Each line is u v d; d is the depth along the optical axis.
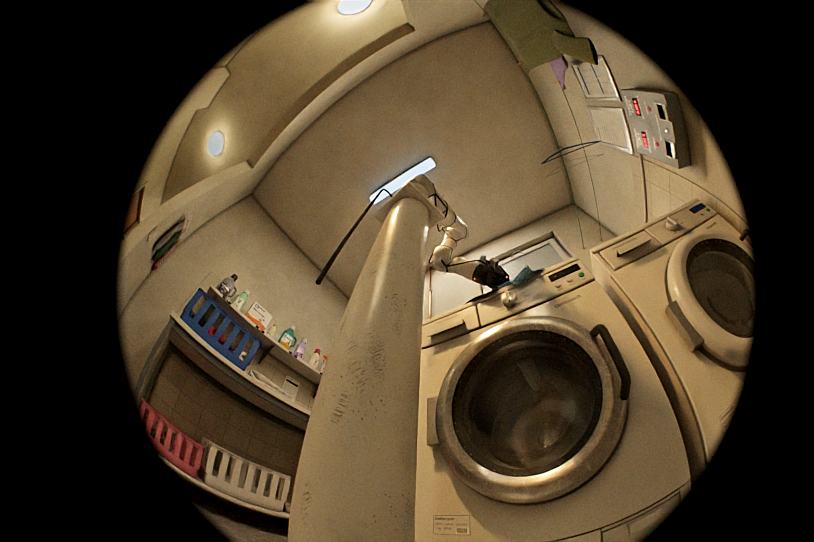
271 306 1.728
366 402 0.168
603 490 0.242
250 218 1.743
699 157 0.330
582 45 0.323
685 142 0.352
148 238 0.510
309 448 0.138
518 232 2.108
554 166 1.725
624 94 0.463
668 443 0.215
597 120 0.865
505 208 2.029
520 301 0.661
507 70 1.198
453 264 0.874
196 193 0.823
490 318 0.681
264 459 1.078
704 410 0.190
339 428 0.148
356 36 0.957
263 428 1.207
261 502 0.640
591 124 0.951
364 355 0.201
